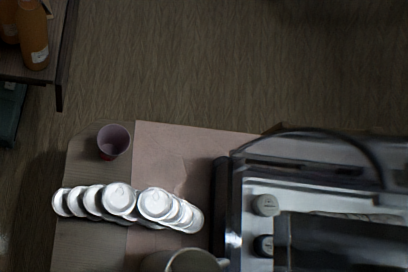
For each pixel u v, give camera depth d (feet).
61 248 3.206
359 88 6.245
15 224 5.600
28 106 6.077
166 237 3.244
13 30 3.304
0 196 5.701
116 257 3.196
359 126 6.086
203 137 3.478
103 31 6.441
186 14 6.554
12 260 5.471
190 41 6.423
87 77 6.224
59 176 5.797
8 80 3.901
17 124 5.708
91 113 6.068
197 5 6.602
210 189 3.357
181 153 3.436
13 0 2.967
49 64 3.491
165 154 3.431
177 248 3.223
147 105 6.119
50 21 3.603
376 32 6.473
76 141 3.449
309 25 6.526
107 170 3.386
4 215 5.631
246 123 6.071
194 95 6.177
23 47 3.136
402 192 1.546
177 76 6.257
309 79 6.283
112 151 3.414
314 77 6.292
